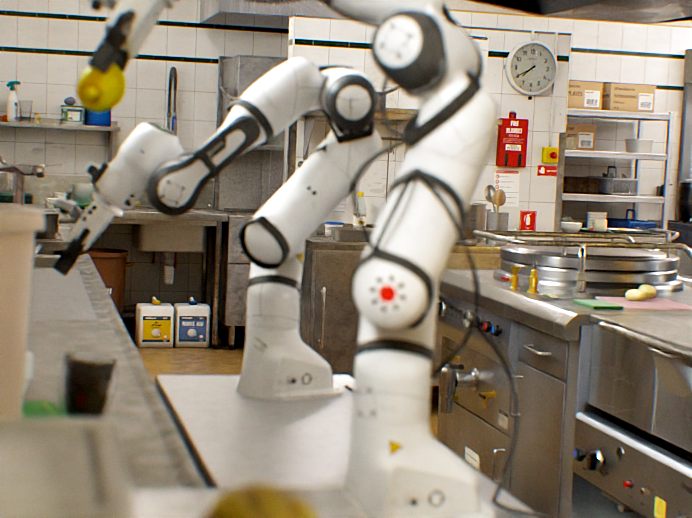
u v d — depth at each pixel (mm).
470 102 1746
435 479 1800
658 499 3310
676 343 3290
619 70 9646
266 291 2643
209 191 8945
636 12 4969
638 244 4524
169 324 8333
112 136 8794
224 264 8430
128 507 903
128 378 2481
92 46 8708
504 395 4388
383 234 1721
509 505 1920
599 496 3864
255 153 8956
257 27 8963
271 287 2647
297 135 6922
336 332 6464
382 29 1745
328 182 2608
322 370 2693
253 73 8224
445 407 4642
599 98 9168
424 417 1813
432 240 1749
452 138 1745
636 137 9733
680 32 9736
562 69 7249
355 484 1814
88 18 8683
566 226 7594
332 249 6411
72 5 8650
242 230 2624
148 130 2566
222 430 2332
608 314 3813
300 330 6629
